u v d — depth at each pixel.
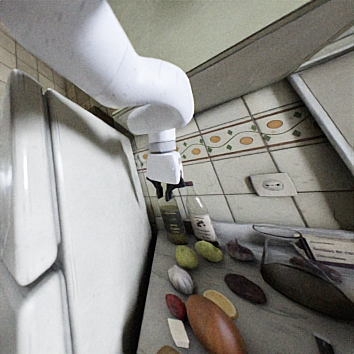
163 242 0.437
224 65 0.246
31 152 0.151
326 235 0.287
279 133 0.347
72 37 0.093
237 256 0.306
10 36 0.754
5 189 0.156
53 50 0.099
